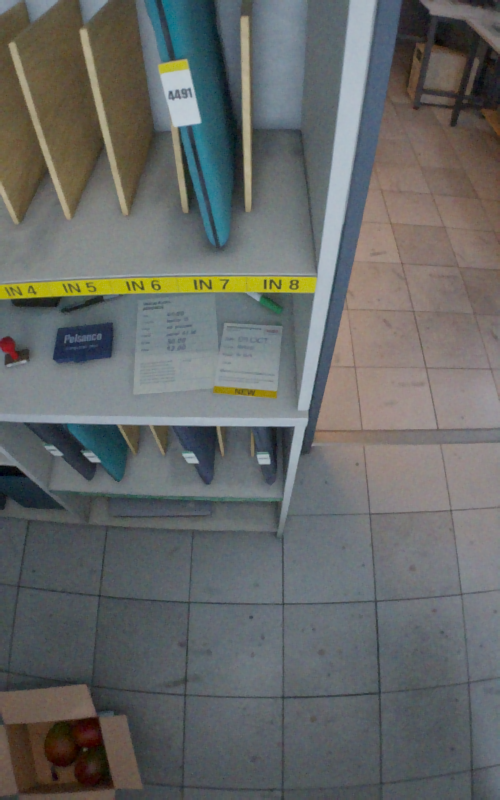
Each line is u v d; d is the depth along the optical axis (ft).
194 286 1.702
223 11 1.672
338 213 1.416
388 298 6.806
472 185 8.393
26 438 3.459
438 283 6.975
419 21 11.363
